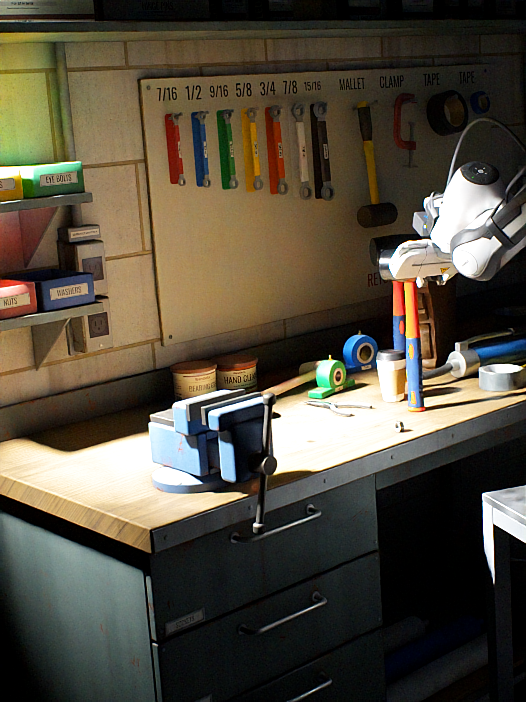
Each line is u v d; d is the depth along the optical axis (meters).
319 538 2.175
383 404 2.520
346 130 3.005
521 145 2.015
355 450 2.199
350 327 3.081
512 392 2.544
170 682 1.974
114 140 2.562
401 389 2.526
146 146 2.603
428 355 2.791
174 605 1.962
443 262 2.285
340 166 3.005
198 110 2.686
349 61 3.006
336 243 3.025
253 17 2.617
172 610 1.960
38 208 2.242
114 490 2.063
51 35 2.230
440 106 3.128
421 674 2.618
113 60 2.539
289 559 2.129
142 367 2.677
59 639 2.200
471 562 3.240
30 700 2.341
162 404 2.656
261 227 2.850
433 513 3.425
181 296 2.711
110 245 2.584
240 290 2.827
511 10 3.146
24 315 2.257
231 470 1.926
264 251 2.865
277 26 2.521
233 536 2.027
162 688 1.964
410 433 2.286
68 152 2.458
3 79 2.372
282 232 2.897
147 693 1.995
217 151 2.735
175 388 2.609
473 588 3.206
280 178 2.830
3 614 2.361
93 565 2.053
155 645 1.952
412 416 2.408
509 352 2.751
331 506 2.187
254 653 2.096
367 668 2.303
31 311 2.265
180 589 1.966
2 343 2.434
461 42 3.285
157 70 2.617
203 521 1.927
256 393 1.995
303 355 2.979
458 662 2.680
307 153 2.924
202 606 2.003
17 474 2.199
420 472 2.351
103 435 2.429
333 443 2.255
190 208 2.701
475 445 2.460
